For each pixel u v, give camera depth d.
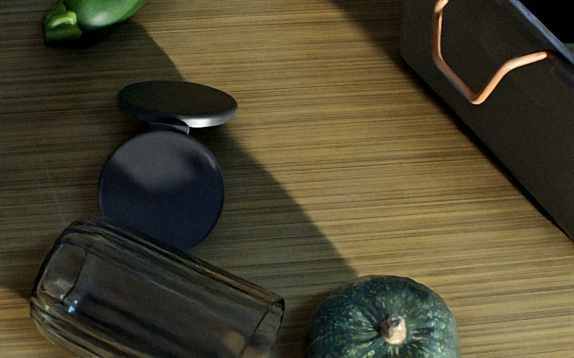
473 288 0.666
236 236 0.672
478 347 0.647
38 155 0.690
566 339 0.653
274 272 0.662
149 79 0.725
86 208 0.674
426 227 0.684
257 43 0.745
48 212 0.671
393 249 0.675
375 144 0.712
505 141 0.691
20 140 0.695
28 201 0.674
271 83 0.730
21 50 0.729
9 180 0.680
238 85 0.727
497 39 0.643
